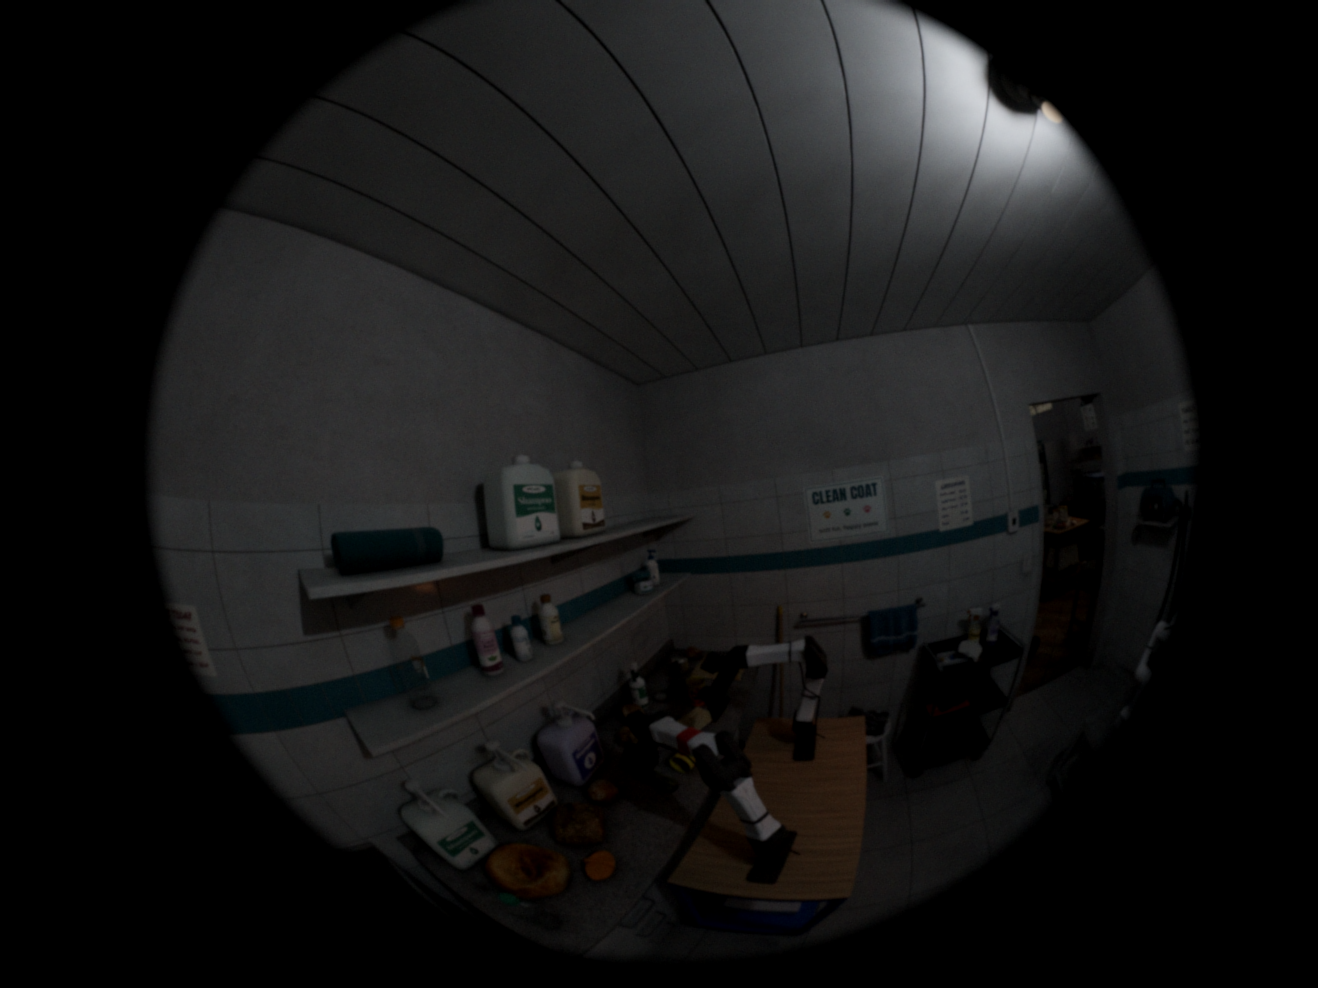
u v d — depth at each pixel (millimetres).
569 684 985
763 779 633
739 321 1307
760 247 832
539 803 482
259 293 213
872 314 1235
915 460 1346
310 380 404
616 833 434
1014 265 635
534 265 797
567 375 1349
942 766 757
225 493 185
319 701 245
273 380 308
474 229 586
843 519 1475
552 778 660
